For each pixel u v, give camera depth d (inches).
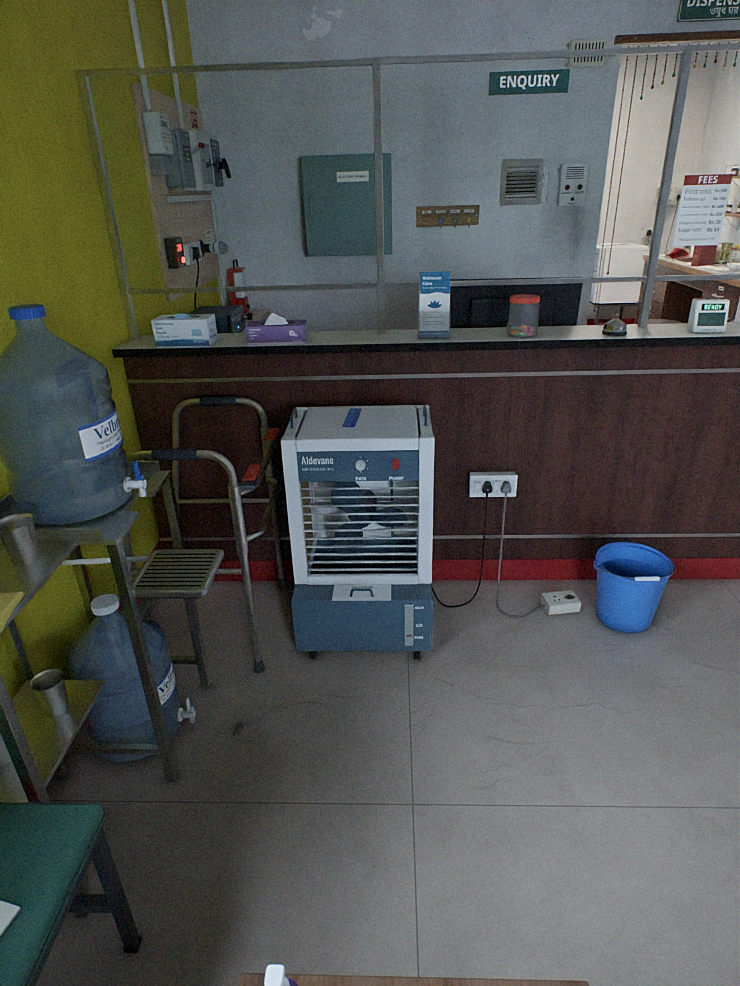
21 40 64.50
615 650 84.29
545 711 74.93
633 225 235.11
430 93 121.52
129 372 86.72
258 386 87.01
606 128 123.17
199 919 54.61
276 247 135.16
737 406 86.00
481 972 50.32
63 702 56.93
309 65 73.15
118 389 86.27
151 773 68.53
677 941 51.95
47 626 68.12
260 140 126.11
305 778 67.38
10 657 60.40
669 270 198.81
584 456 90.10
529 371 84.77
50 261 69.51
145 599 61.60
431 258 135.11
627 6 114.43
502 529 93.27
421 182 128.55
